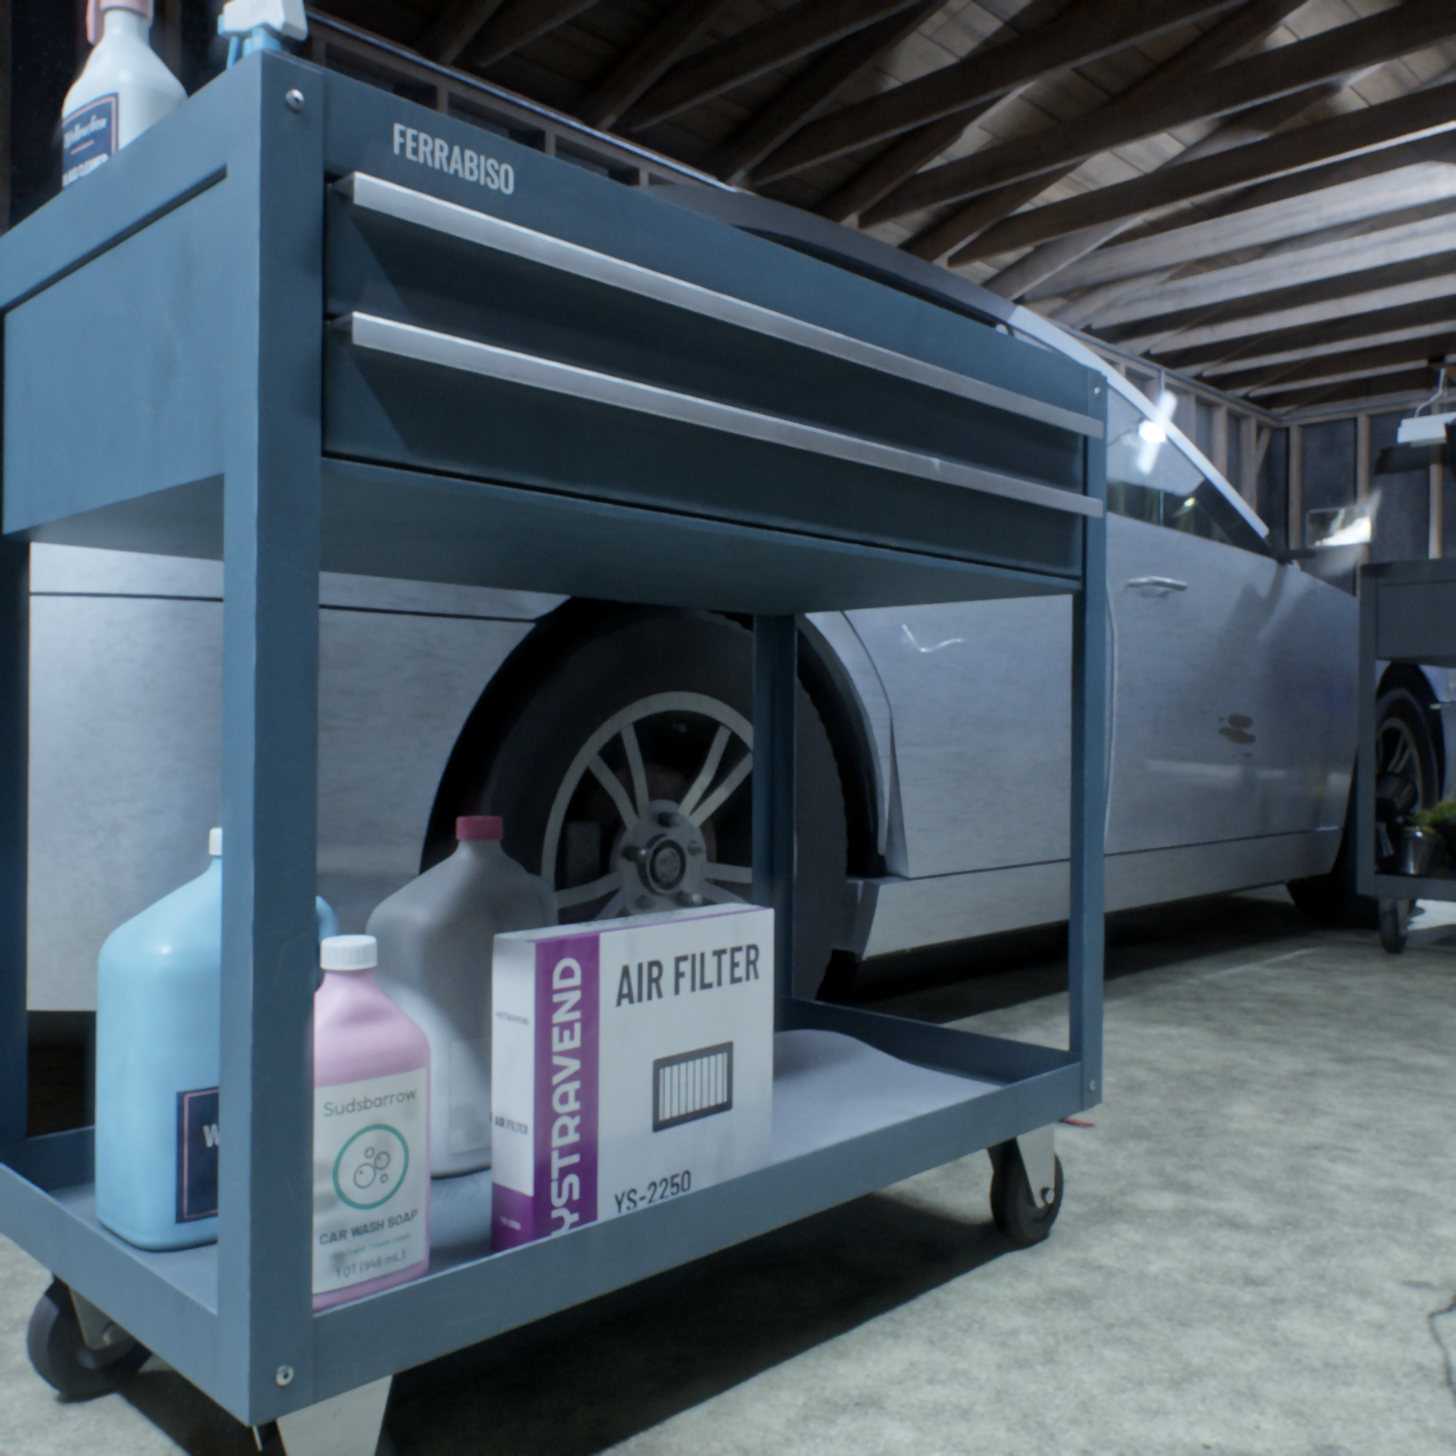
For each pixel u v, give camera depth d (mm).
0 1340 1104
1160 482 7290
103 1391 1016
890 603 1464
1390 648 3079
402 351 741
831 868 1880
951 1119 1153
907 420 1107
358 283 749
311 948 726
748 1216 974
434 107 4049
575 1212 942
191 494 811
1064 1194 1474
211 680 1273
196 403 766
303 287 721
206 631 1271
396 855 1404
